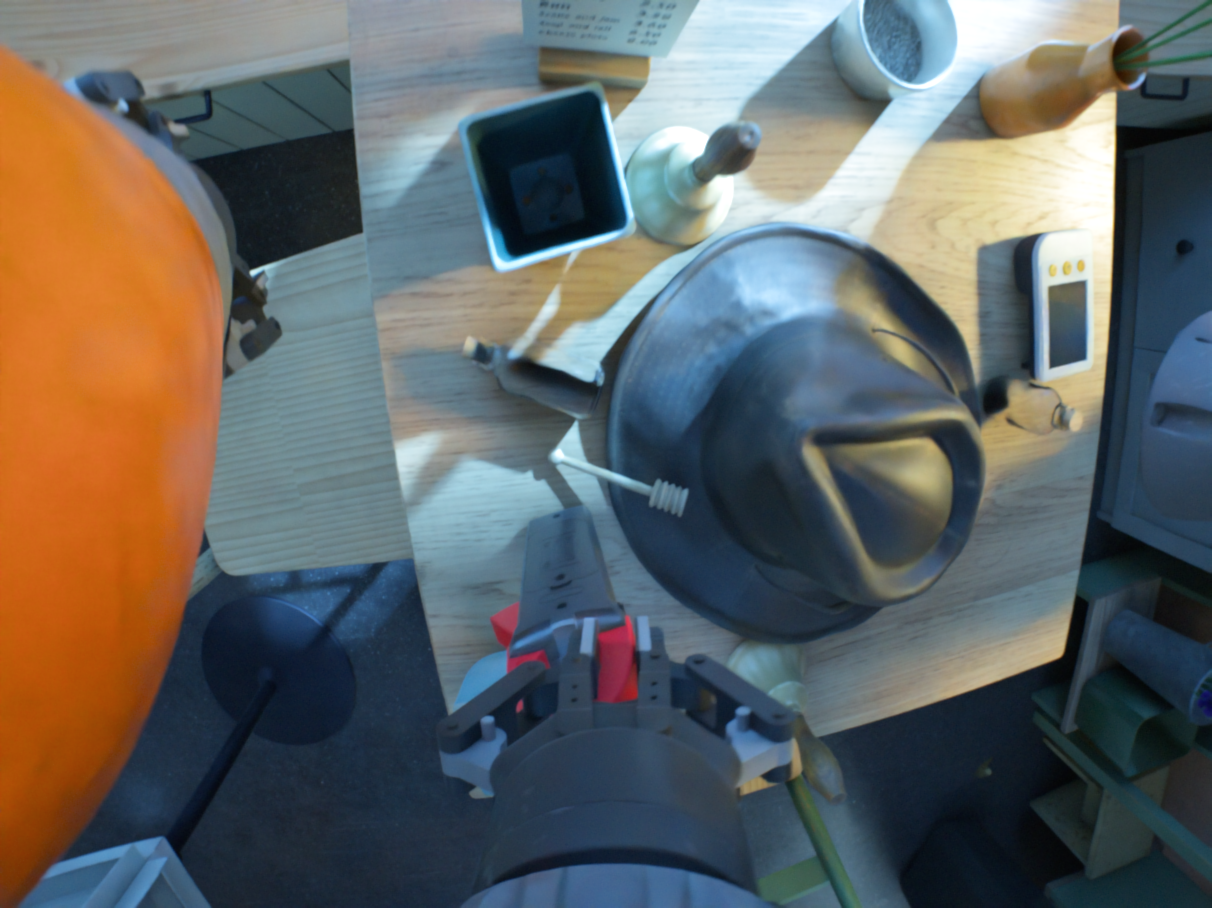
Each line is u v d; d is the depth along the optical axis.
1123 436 1.395
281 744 1.274
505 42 0.384
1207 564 1.143
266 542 0.721
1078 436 0.531
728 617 0.490
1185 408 0.507
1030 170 0.461
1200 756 1.500
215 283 0.123
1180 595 1.552
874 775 1.570
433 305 0.417
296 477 0.709
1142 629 1.288
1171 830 1.168
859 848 1.644
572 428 0.452
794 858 1.605
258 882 1.360
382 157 0.389
